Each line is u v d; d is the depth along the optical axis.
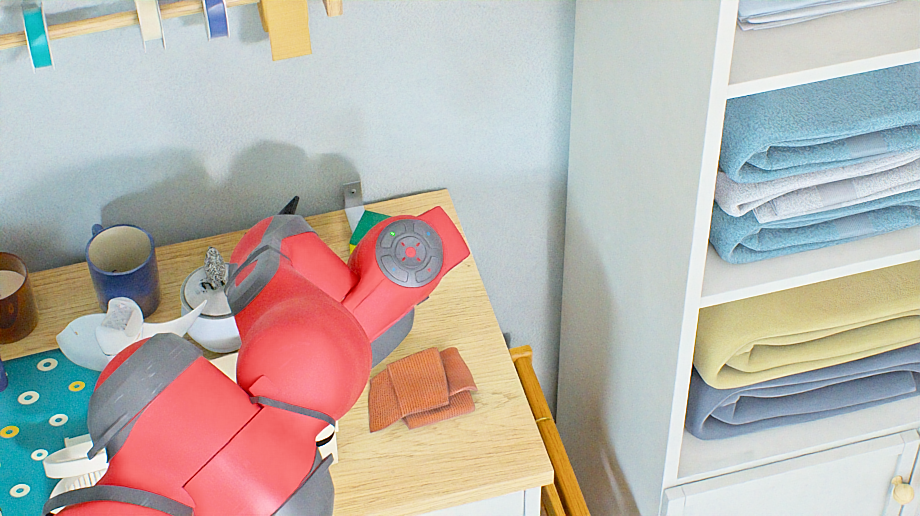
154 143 2.204
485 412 2.124
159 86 2.143
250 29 2.120
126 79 2.122
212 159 2.248
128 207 2.266
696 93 1.828
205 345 2.163
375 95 2.245
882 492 2.391
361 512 2.031
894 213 2.074
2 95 2.089
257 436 1.442
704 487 2.263
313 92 2.215
